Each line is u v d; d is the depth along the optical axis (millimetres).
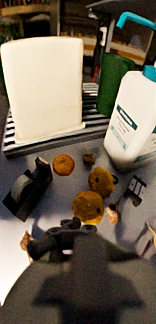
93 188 241
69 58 226
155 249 210
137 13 264
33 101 264
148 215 259
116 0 213
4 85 478
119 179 315
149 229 238
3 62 182
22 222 230
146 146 241
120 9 282
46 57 208
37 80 234
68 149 363
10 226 221
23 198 202
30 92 246
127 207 270
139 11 238
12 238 208
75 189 289
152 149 269
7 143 349
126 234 232
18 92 233
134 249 213
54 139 378
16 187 192
